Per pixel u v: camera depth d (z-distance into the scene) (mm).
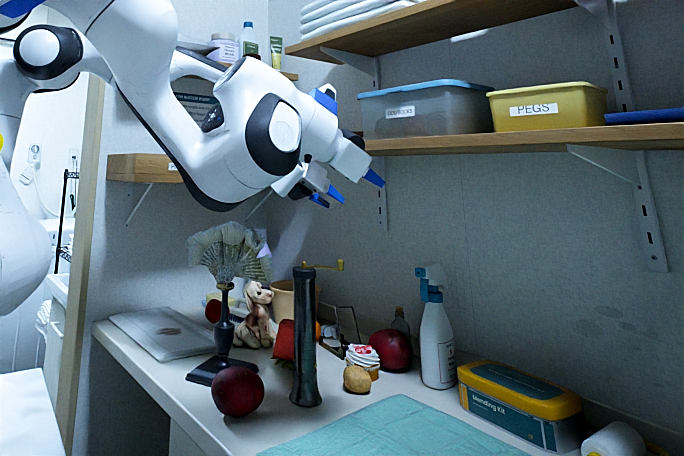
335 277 1279
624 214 774
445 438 705
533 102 751
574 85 706
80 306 1211
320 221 1360
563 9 879
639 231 755
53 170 3423
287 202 1497
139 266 1319
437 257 1038
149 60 582
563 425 699
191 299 1380
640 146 665
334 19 1117
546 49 912
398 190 1151
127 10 557
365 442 688
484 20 950
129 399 1237
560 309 829
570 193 842
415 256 1084
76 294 1240
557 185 861
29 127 3393
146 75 599
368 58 1255
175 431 831
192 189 650
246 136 580
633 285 753
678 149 705
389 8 983
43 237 506
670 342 710
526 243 890
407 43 1127
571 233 832
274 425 736
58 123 3506
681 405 693
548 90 735
